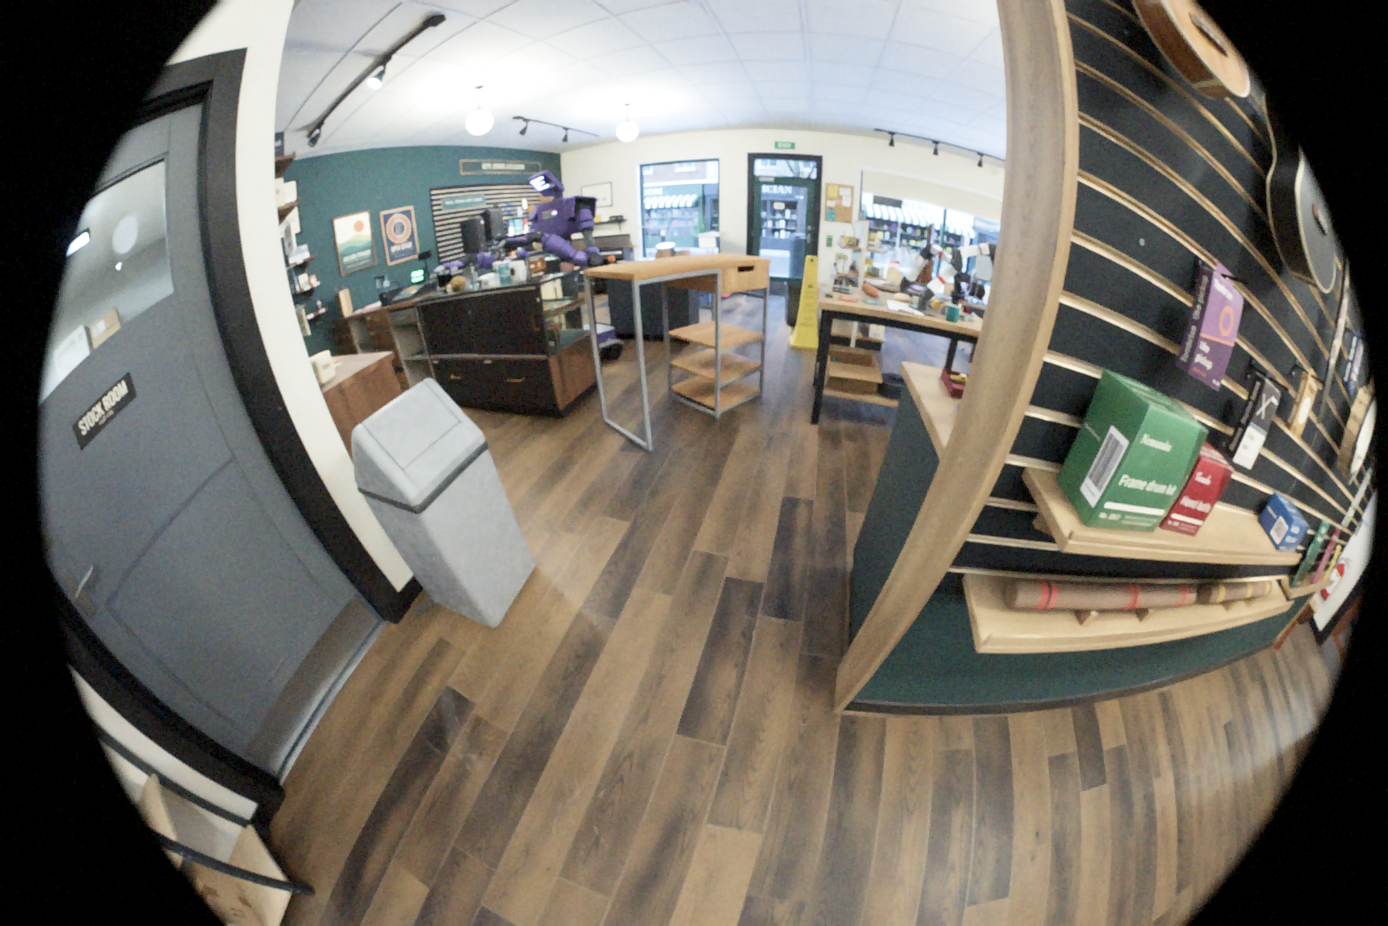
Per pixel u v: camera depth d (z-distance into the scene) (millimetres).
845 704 921
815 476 1958
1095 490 296
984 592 504
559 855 591
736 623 1268
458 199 3760
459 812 628
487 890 442
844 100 2879
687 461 2078
